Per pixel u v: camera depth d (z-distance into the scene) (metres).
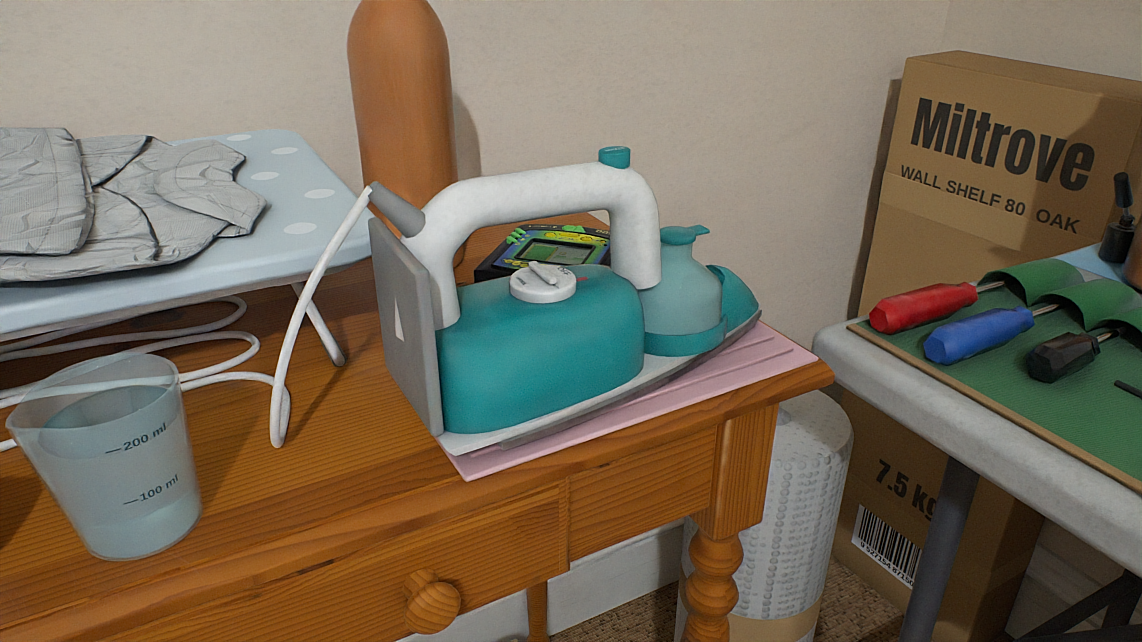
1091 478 0.470
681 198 1.052
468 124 0.869
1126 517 0.447
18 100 0.671
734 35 0.985
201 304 0.653
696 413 0.527
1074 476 0.473
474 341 0.454
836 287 1.278
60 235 0.436
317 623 0.461
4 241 0.415
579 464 0.491
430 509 0.451
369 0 0.602
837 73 1.091
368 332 0.610
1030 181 0.948
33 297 0.422
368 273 0.704
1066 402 0.534
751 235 1.141
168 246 0.471
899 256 1.135
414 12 0.602
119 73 0.697
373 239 0.472
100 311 0.436
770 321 1.237
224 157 0.613
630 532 0.593
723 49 0.986
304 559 0.423
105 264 0.422
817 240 1.211
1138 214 0.912
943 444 0.544
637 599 1.330
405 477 0.459
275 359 0.576
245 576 0.410
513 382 0.459
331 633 0.469
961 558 1.168
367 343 0.595
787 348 0.572
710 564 0.662
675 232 0.536
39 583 0.390
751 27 0.992
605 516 0.572
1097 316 0.623
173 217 0.500
